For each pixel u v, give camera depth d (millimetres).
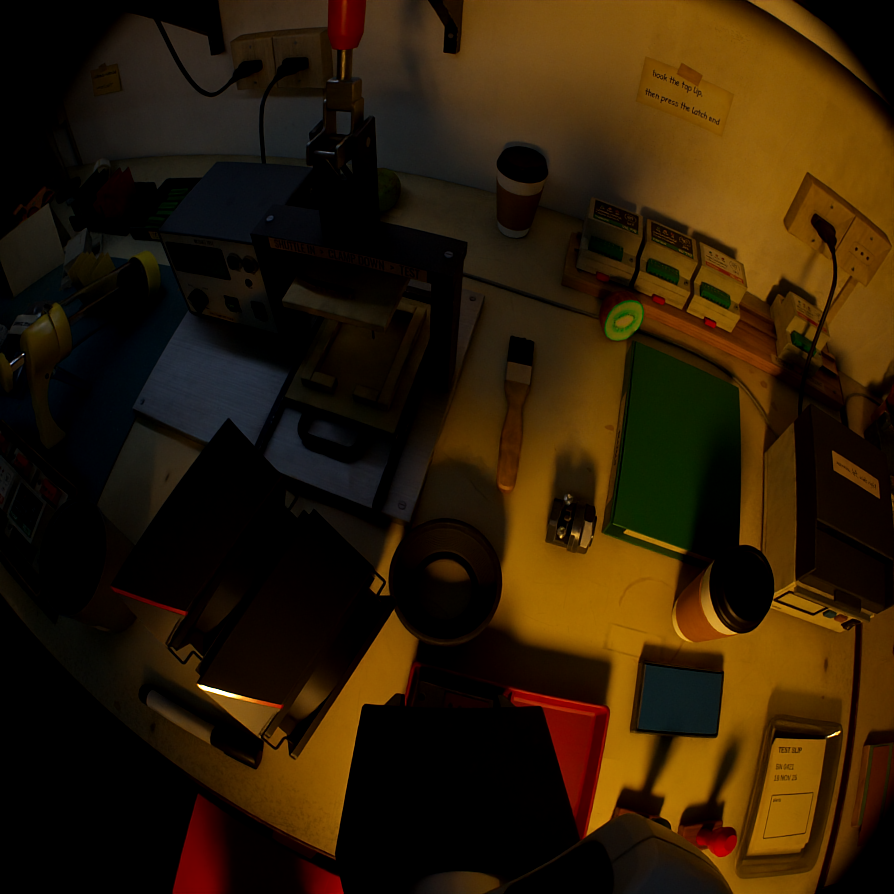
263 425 459
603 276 562
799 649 409
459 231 616
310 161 284
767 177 477
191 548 250
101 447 445
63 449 438
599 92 487
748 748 365
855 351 605
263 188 433
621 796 350
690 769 359
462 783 158
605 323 529
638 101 471
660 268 537
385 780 156
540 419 501
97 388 477
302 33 476
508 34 457
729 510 444
